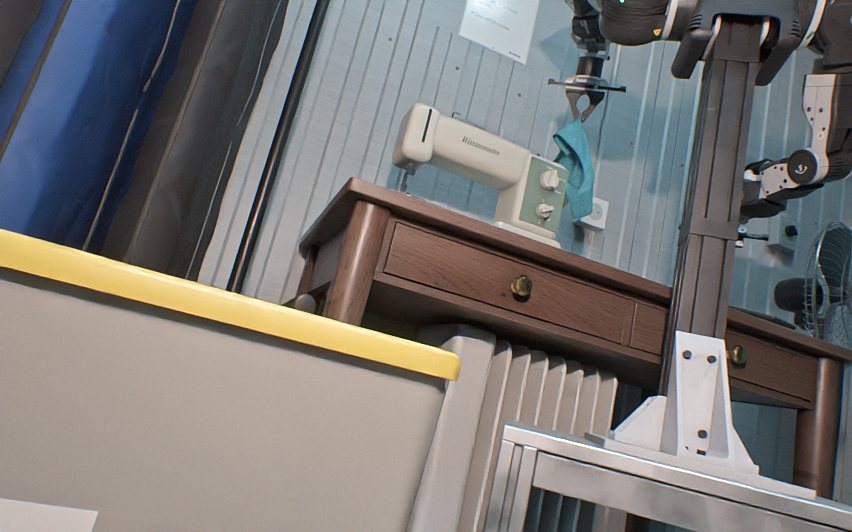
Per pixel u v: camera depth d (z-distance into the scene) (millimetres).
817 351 1100
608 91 1709
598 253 1615
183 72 710
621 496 564
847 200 2002
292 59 1387
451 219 856
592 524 1036
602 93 1261
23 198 638
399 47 1483
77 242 854
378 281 851
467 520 985
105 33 706
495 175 1192
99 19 689
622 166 1692
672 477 557
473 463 1024
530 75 1614
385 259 855
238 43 743
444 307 951
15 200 633
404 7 1509
